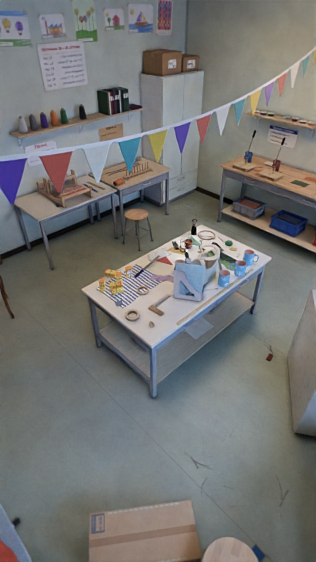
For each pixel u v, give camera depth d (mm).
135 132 5310
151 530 2059
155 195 5816
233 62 4822
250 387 3161
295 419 2824
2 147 4066
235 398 3075
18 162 1587
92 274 4450
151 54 4653
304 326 2938
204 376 3254
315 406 2526
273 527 2325
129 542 2013
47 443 2766
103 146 1936
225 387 3162
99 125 4826
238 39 4634
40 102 4137
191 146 5656
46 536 2287
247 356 3434
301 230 4843
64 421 2909
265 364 3359
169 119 5066
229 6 4531
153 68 4734
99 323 3783
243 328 3724
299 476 2573
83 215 5330
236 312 3655
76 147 1800
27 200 4401
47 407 3009
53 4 3771
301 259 4700
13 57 3733
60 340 3596
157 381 3000
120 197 4787
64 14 3891
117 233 5059
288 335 3646
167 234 5197
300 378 2841
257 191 5458
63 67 4135
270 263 4630
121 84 4778
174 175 5684
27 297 4110
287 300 4066
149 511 2135
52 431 2842
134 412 2972
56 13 3831
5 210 4433
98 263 4633
